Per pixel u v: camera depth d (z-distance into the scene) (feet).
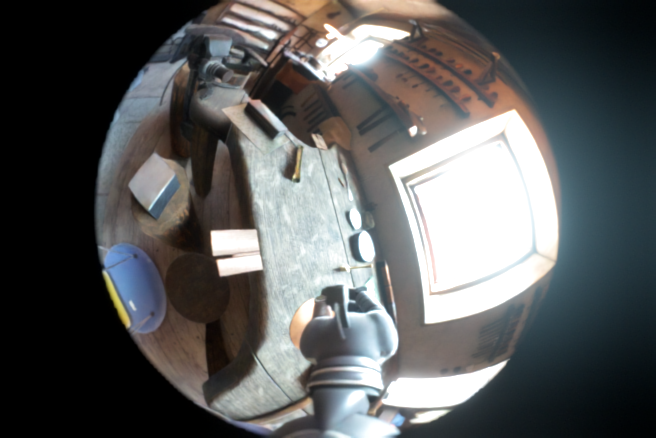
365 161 2.534
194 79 0.462
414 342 1.453
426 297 1.838
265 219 0.907
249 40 0.621
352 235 1.690
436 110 1.452
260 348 0.471
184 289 0.755
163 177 0.429
